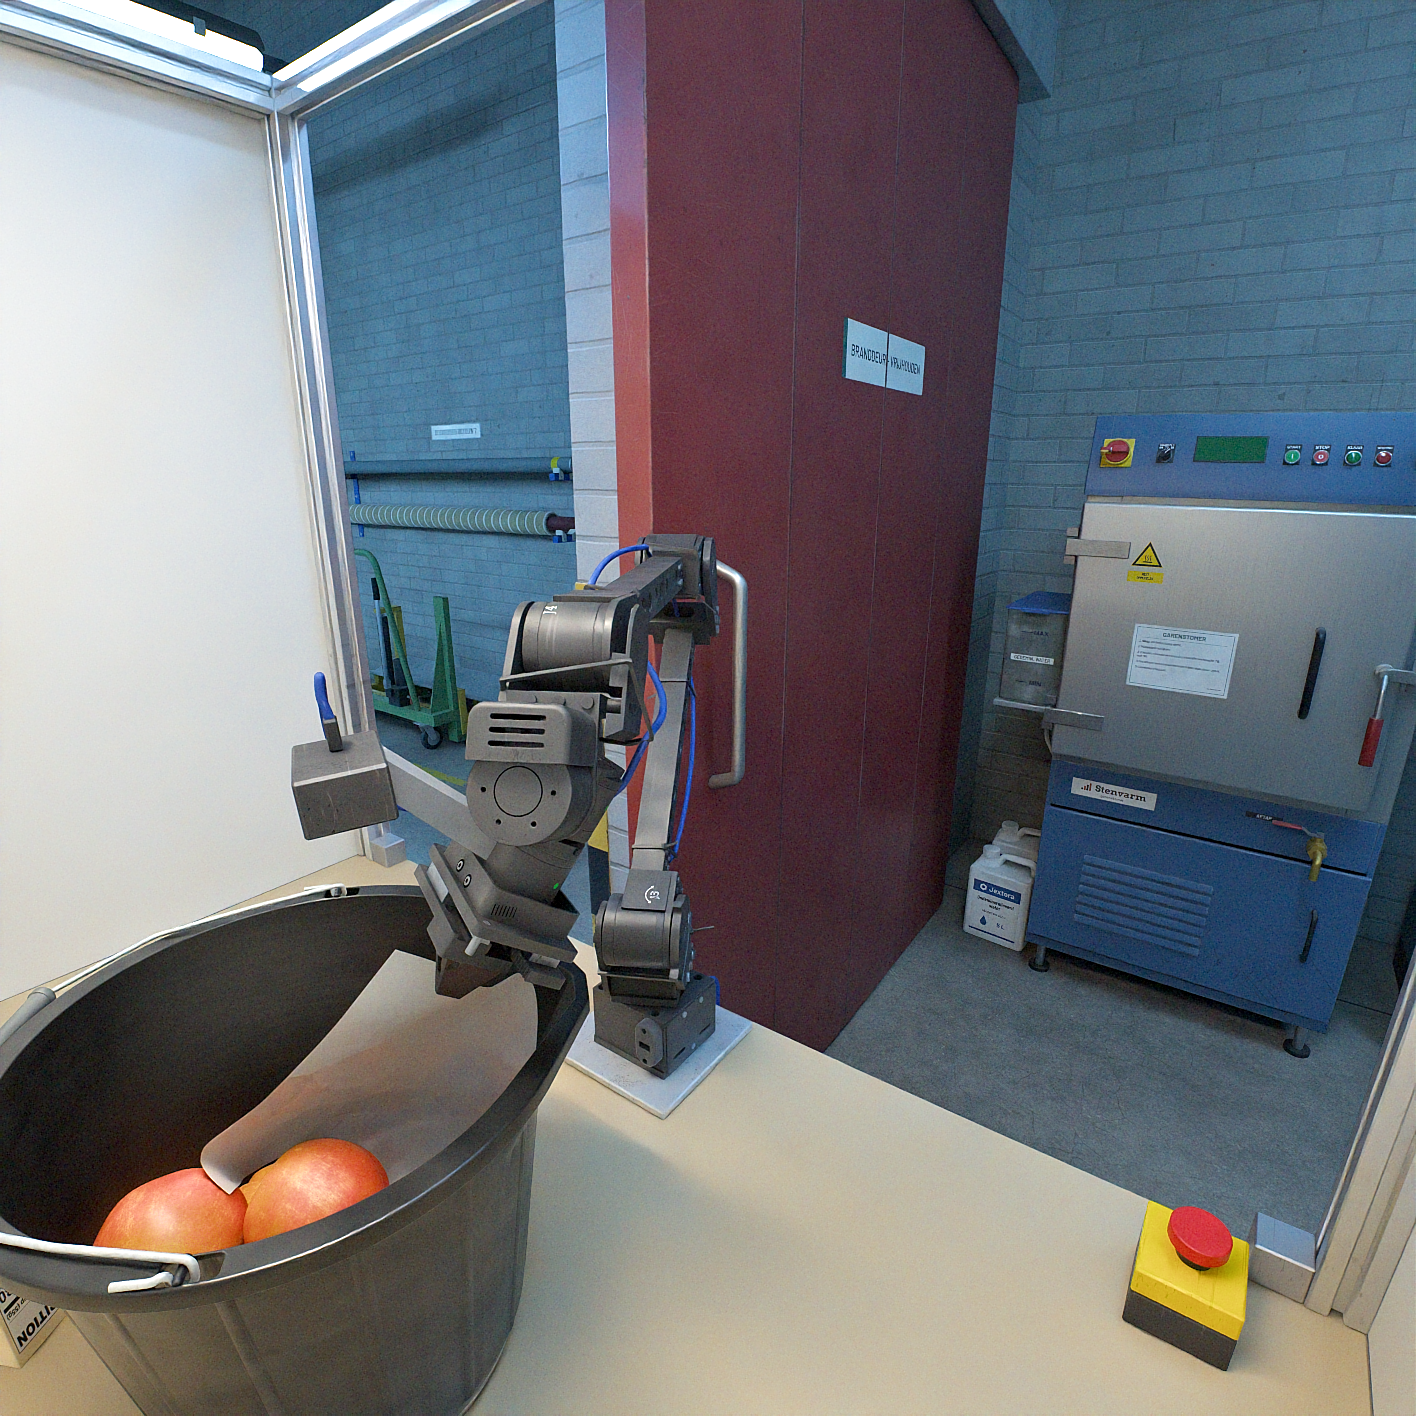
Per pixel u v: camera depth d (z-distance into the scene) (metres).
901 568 1.761
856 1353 0.522
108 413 0.856
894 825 2.025
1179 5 2.073
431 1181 0.355
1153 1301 0.523
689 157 0.957
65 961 0.911
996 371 2.367
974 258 1.815
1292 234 2.064
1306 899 1.754
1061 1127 1.683
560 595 0.492
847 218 1.300
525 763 0.400
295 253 0.952
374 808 0.396
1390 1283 0.506
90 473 0.853
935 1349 0.524
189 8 1.606
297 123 0.924
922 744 2.099
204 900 1.037
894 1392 0.498
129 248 0.842
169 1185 0.443
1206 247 2.183
